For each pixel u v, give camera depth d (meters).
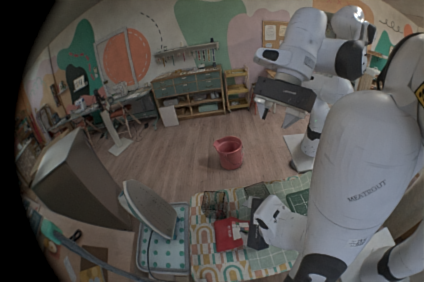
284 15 2.378
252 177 1.804
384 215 0.100
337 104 0.117
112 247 0.353
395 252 0.231
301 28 0.260
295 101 0.293
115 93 2.318
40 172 0.328
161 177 1.745
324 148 0.123
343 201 0.110
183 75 2.328
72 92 1.908
